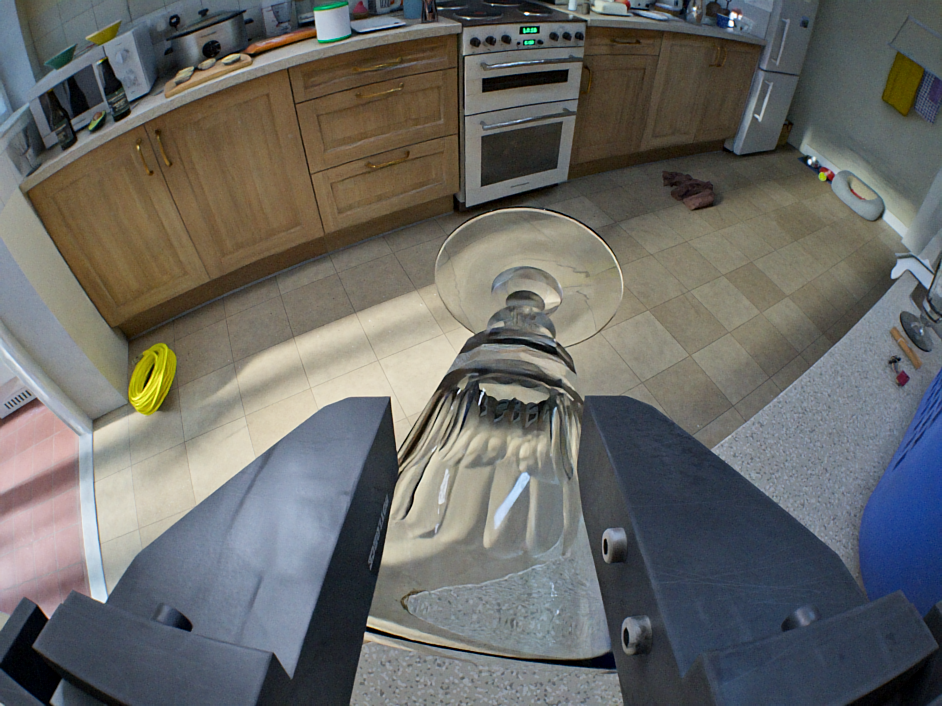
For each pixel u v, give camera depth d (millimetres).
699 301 1752
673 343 1617
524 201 2131
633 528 65
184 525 63
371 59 1294
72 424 1267
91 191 1064
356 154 1546
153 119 1042
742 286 1820
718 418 1424
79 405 1290
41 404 1397
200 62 1171
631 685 56
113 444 1320
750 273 1877
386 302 1724
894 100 1757
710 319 1694
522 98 1641
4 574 916
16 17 616
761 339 1637
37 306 954
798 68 2117
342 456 84
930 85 1446
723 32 1725
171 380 1412
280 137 1345
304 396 1471
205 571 55
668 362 1565
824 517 325
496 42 1404
